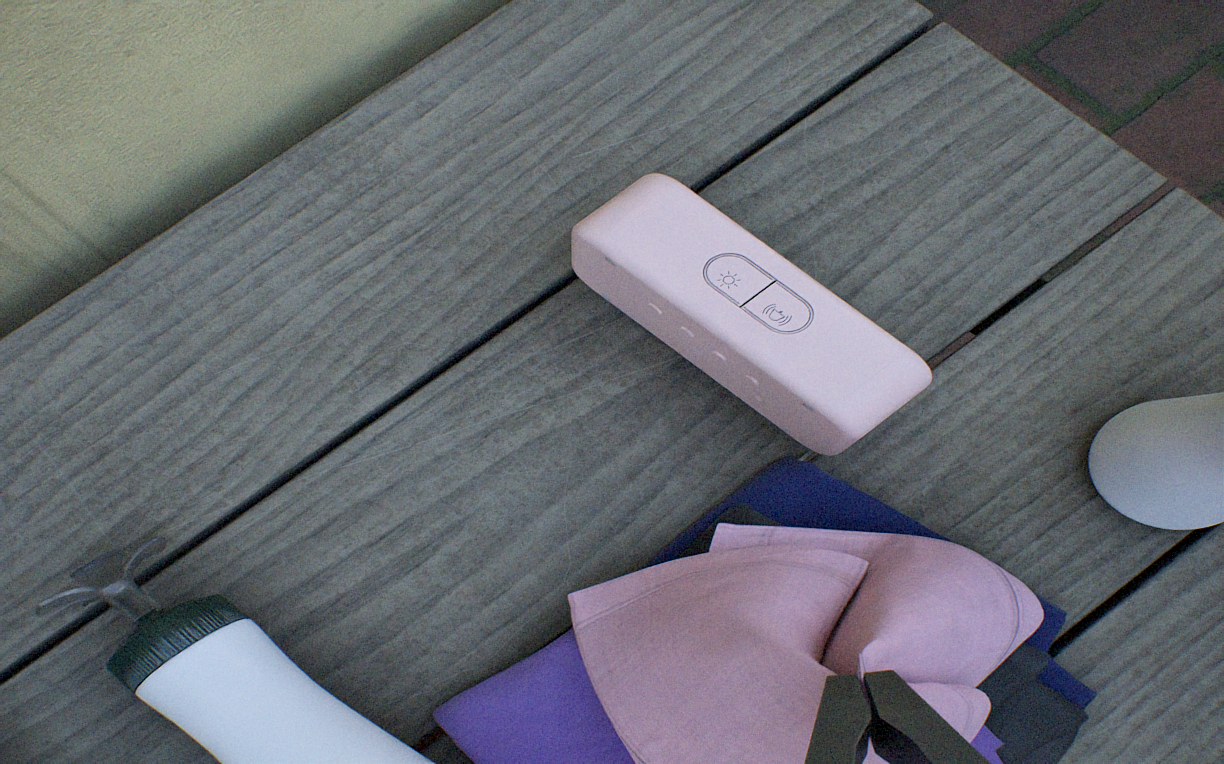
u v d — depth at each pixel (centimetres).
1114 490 67.1
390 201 72.1
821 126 73.6
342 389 70.0
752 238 63.0
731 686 53.8
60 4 56.1
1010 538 69.2
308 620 67.6
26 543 68.0
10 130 61.4
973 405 70.6
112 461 69.0
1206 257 72.6
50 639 67.5
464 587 68.1
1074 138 73.8
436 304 71.0
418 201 72.2
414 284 71.2
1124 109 162.5
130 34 61.0
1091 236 72.7
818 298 62.4
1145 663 68.1
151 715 66.4
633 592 63.2
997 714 66.0
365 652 67.3
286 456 69.2
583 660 62.6
